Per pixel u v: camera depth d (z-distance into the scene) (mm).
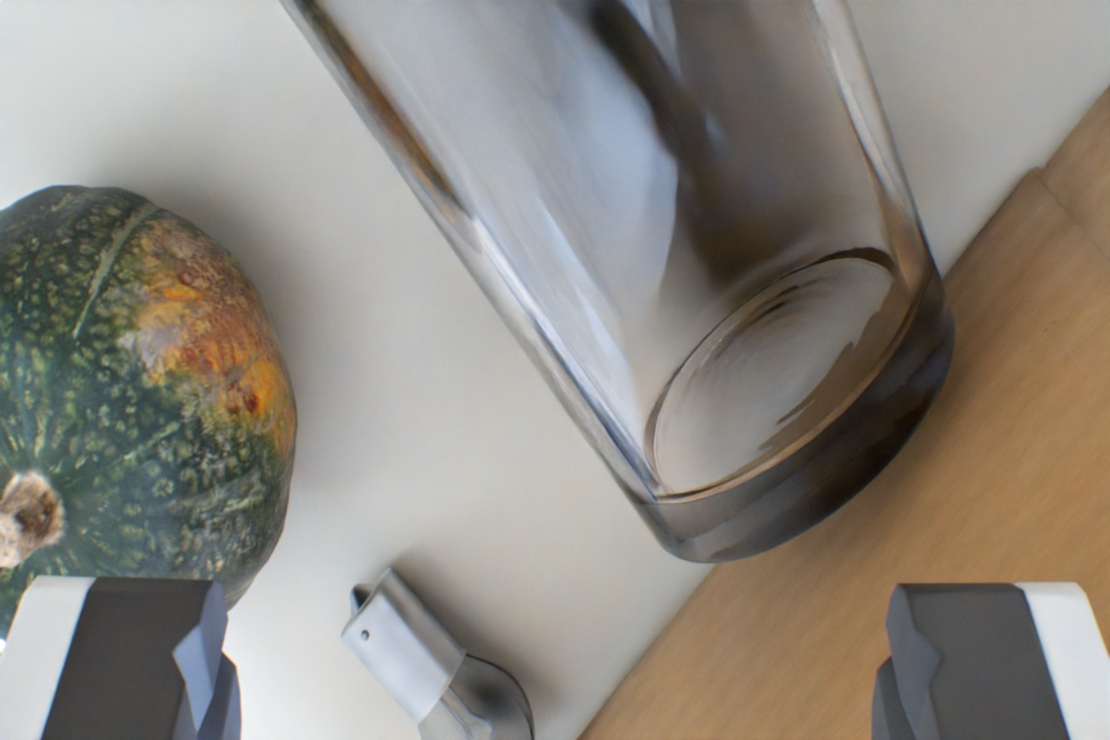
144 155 255
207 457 223
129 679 96
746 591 238
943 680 97
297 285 260
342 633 266
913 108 241
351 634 263
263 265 259
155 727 93
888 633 108
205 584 103
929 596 102
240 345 229
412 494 271
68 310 217
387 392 265
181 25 247
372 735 288
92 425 216
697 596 259
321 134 251
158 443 218
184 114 252
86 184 257
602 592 273
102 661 97
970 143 242
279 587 279
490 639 279
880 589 195
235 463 227
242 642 284
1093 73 237
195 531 225
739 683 220
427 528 272
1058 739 93
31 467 221
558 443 265
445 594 276
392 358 263
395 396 265
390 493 271
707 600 252
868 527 210
